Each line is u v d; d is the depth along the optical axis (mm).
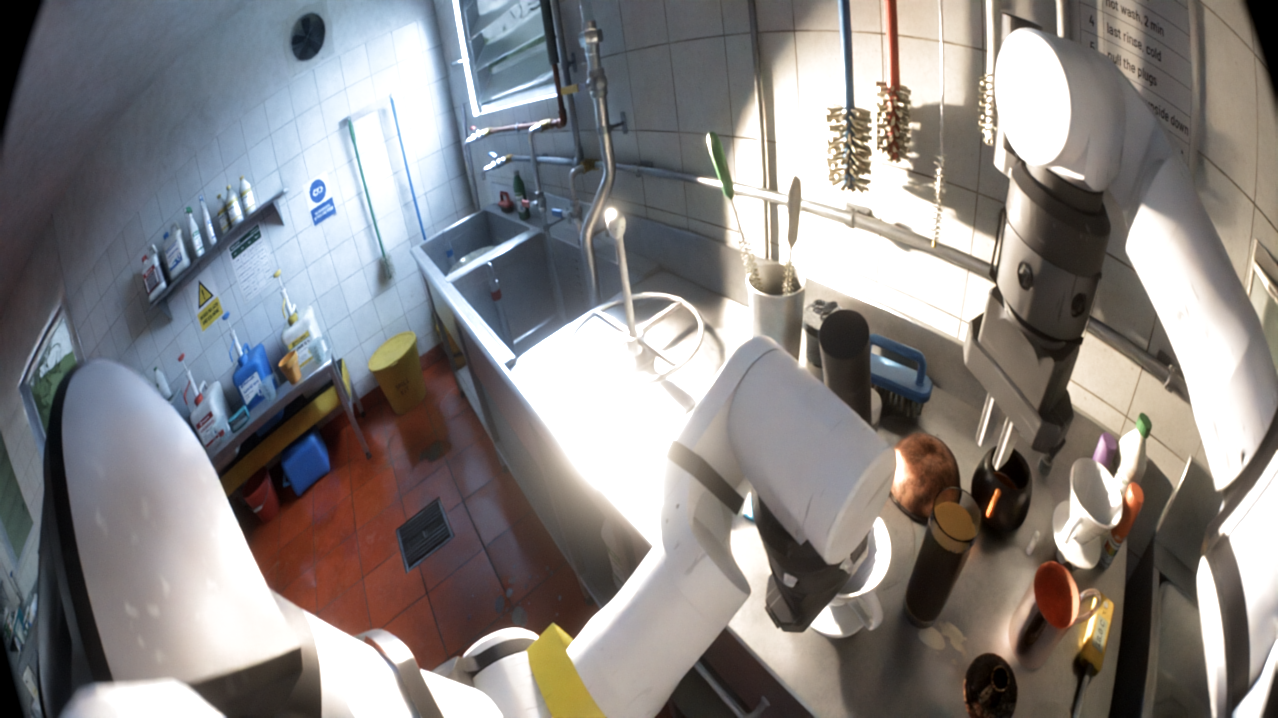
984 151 522
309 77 1929
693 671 1119
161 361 1583
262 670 81
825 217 861
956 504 411
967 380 680
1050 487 503
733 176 1032
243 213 1871
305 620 136
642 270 1379
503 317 1732
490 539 1879
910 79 585
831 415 229
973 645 402
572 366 1086
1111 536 348
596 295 1401
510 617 1582
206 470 102
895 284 776
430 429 2562
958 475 553
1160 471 326
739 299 1157
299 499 2269
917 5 511
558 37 1298
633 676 245
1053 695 301
